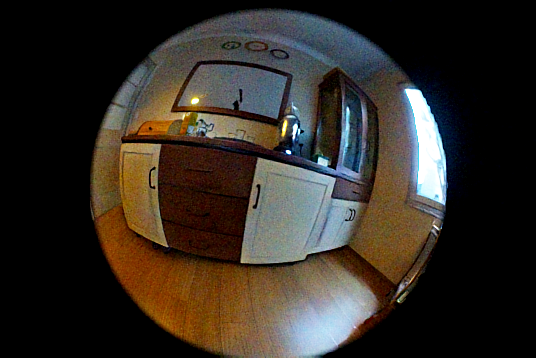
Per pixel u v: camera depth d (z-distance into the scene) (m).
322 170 0.591
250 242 0.595
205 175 0.468
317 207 0.652
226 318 0.256
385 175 0.746
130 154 0.303
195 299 0.302
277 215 0.595
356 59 0.461
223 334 0.143
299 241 0.680
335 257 0.919
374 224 0.795
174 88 0.573
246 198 0.555
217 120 0.808
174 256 0.531
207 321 0.193
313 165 0.567
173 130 0.532
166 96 0.571
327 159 0.675
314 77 0.871
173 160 0.410
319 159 0.673
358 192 0.818
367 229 0.867
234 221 0.546
